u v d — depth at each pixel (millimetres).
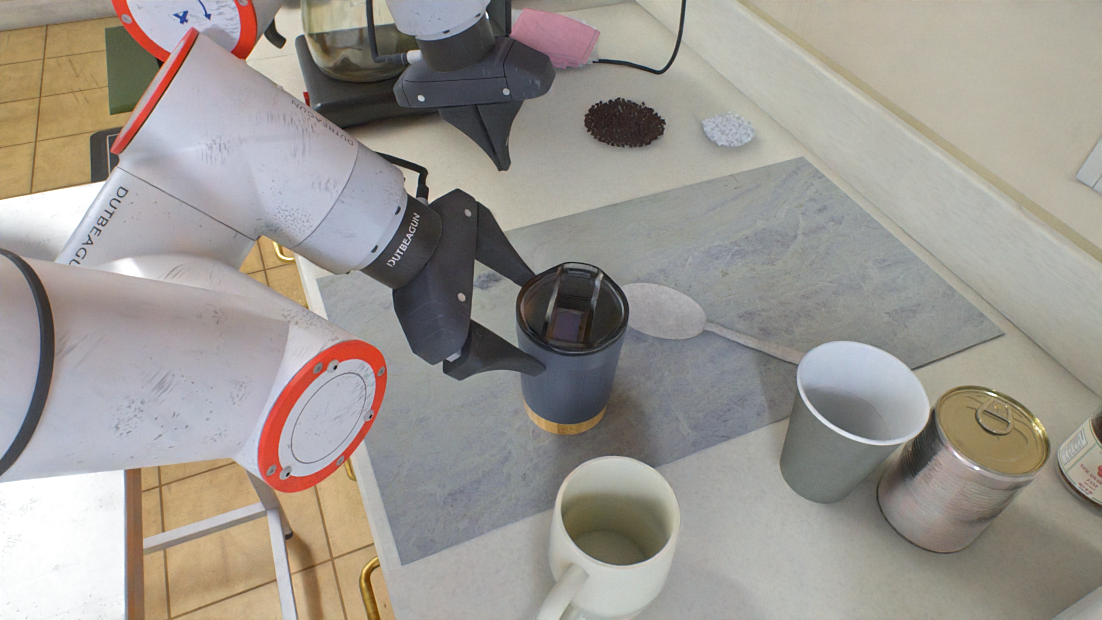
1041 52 625
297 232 410
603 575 423
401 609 493
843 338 680
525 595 502
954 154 727
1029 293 676
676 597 505
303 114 401
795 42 891
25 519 553
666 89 997
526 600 500
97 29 2976
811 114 880
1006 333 696
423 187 516
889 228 802
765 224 795
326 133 408
